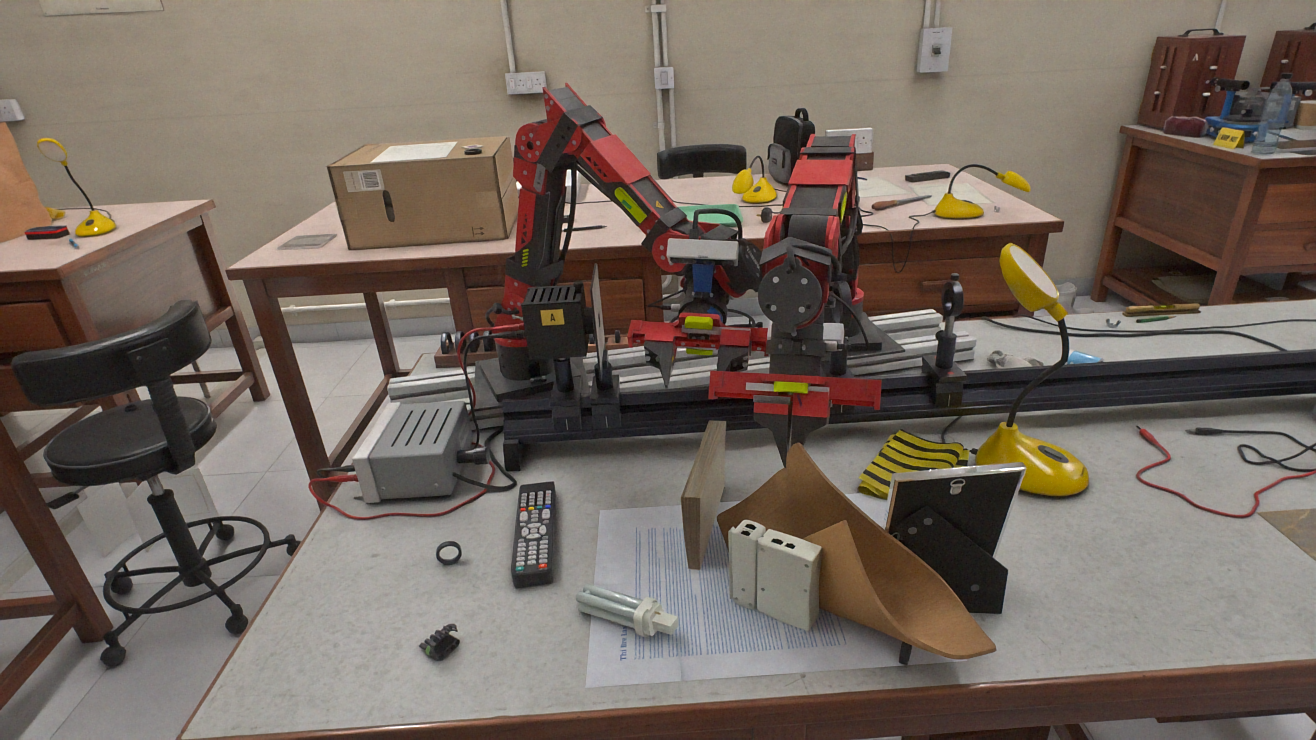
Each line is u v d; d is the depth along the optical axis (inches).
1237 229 114.46
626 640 30.88
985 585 30.63
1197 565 33.33
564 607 32.78
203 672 75.27
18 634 81.30
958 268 87.09
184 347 69.48
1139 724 65.13
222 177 137.36
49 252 91.76
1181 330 55.93
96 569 90.64
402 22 127.06
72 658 77.79
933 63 131.98
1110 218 146.11
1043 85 136.84
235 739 27.47
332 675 29.94
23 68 127.51
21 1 122.94
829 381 31.39
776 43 131.40
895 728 30.64
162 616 82.79
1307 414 44.40
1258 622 30.21
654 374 49.35
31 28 124.81
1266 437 42.37
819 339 31.42
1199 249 124.86
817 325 31.23
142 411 77.81
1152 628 30.19
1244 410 45.14
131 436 73.06
